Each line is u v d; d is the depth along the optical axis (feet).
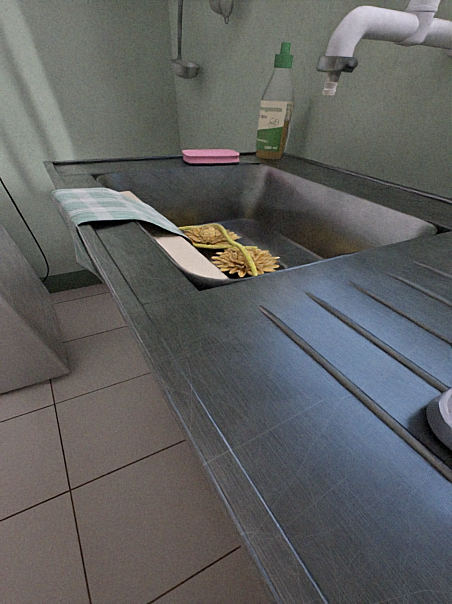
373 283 0.818
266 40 2.044
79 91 3.047
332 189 1.589
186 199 1.978
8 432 2.900
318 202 1.700
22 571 2.095
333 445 0.441
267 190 2.048
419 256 0.965
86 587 2.043
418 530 0.360
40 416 3.050
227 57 2.446
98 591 2.028
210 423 0.446
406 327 0.670
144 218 1.156
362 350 0.605
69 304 4.565
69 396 3.254
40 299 3.622
